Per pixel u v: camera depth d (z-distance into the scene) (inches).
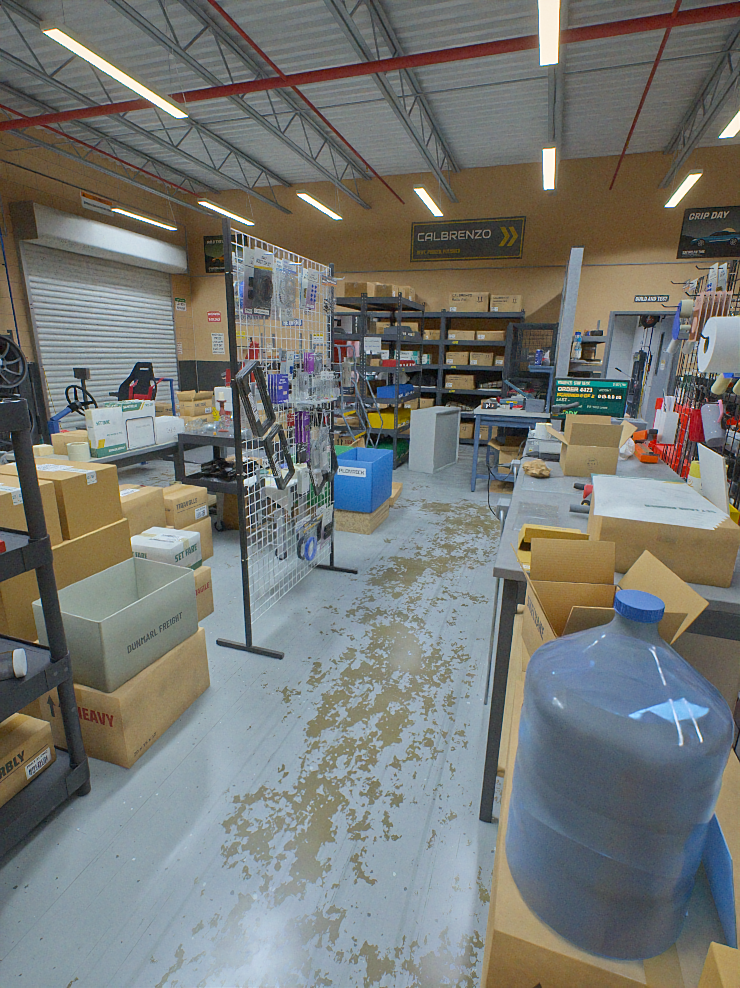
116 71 137.68
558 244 298.35
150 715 73.88
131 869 57.13
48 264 273.07
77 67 205.15
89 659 67.66
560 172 288.76
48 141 267.57
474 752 75.04
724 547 49.08
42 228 252.92
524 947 28.40
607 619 34.46
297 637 104.05
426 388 327.33
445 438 255.86
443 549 152.58
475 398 336.96
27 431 53.36
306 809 65.10
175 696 79.23
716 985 18.09
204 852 59.25
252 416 87.14
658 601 26.70
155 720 75.10
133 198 324.10
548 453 109.57
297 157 291.85
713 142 261.48
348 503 161.59
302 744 75.82
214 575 131.60
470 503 200.25
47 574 57.52
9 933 50.66
